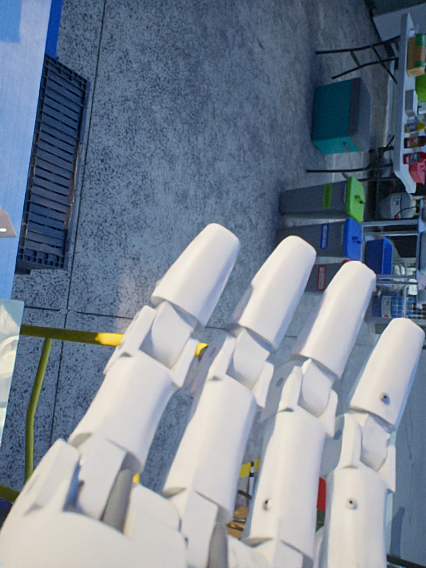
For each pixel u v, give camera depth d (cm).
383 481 11.4
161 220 232.8
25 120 65.9
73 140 141.1
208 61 264.4
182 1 243.4
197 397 10.6
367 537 10.2
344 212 319.3
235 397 10.4
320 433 11.1
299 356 12.4
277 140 340.1
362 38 509.8
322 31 410.1
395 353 12.8
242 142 298.0
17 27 64.6
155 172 228.3
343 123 378.7
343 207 315.3
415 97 350.4
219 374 10.5
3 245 63.5
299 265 12.2
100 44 197.4
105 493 7.7
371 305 537.5
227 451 9.5
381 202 532.6
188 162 250.5
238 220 295.8
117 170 206.9
